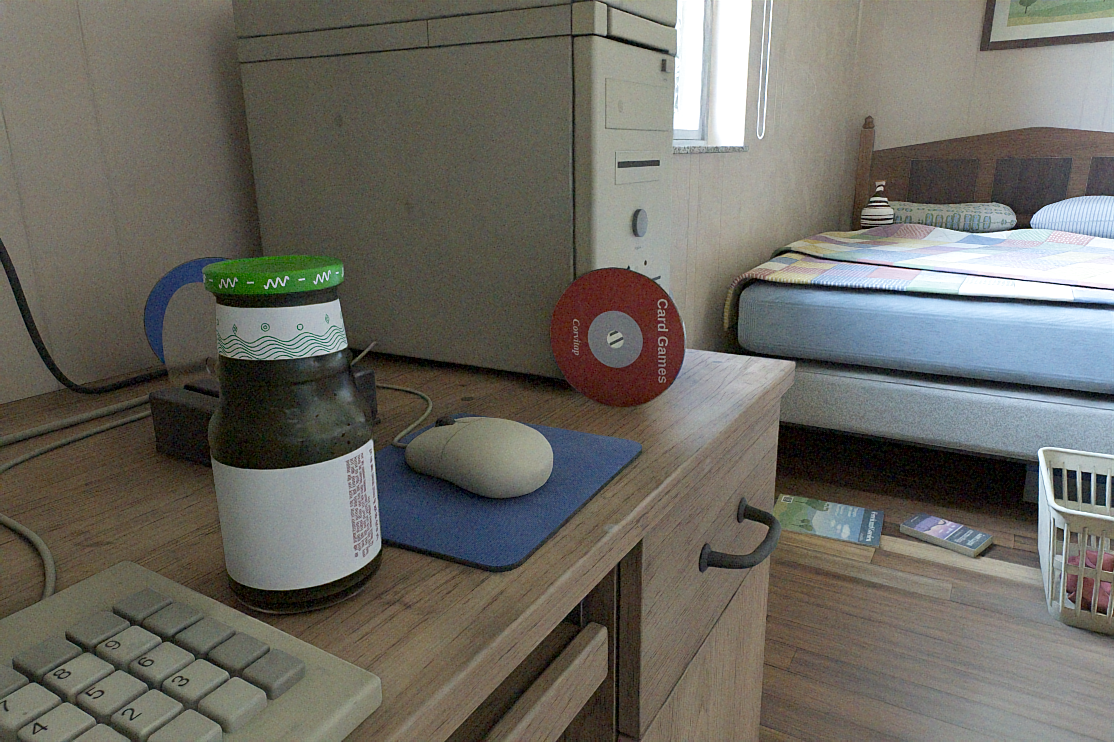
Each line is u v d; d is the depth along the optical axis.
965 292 1.946
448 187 0.716
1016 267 2.191
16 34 0.682
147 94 0.784
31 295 0.716
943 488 2.273
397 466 0.532
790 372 0.783
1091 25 3.240
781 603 1.706
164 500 0.494
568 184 0.656
